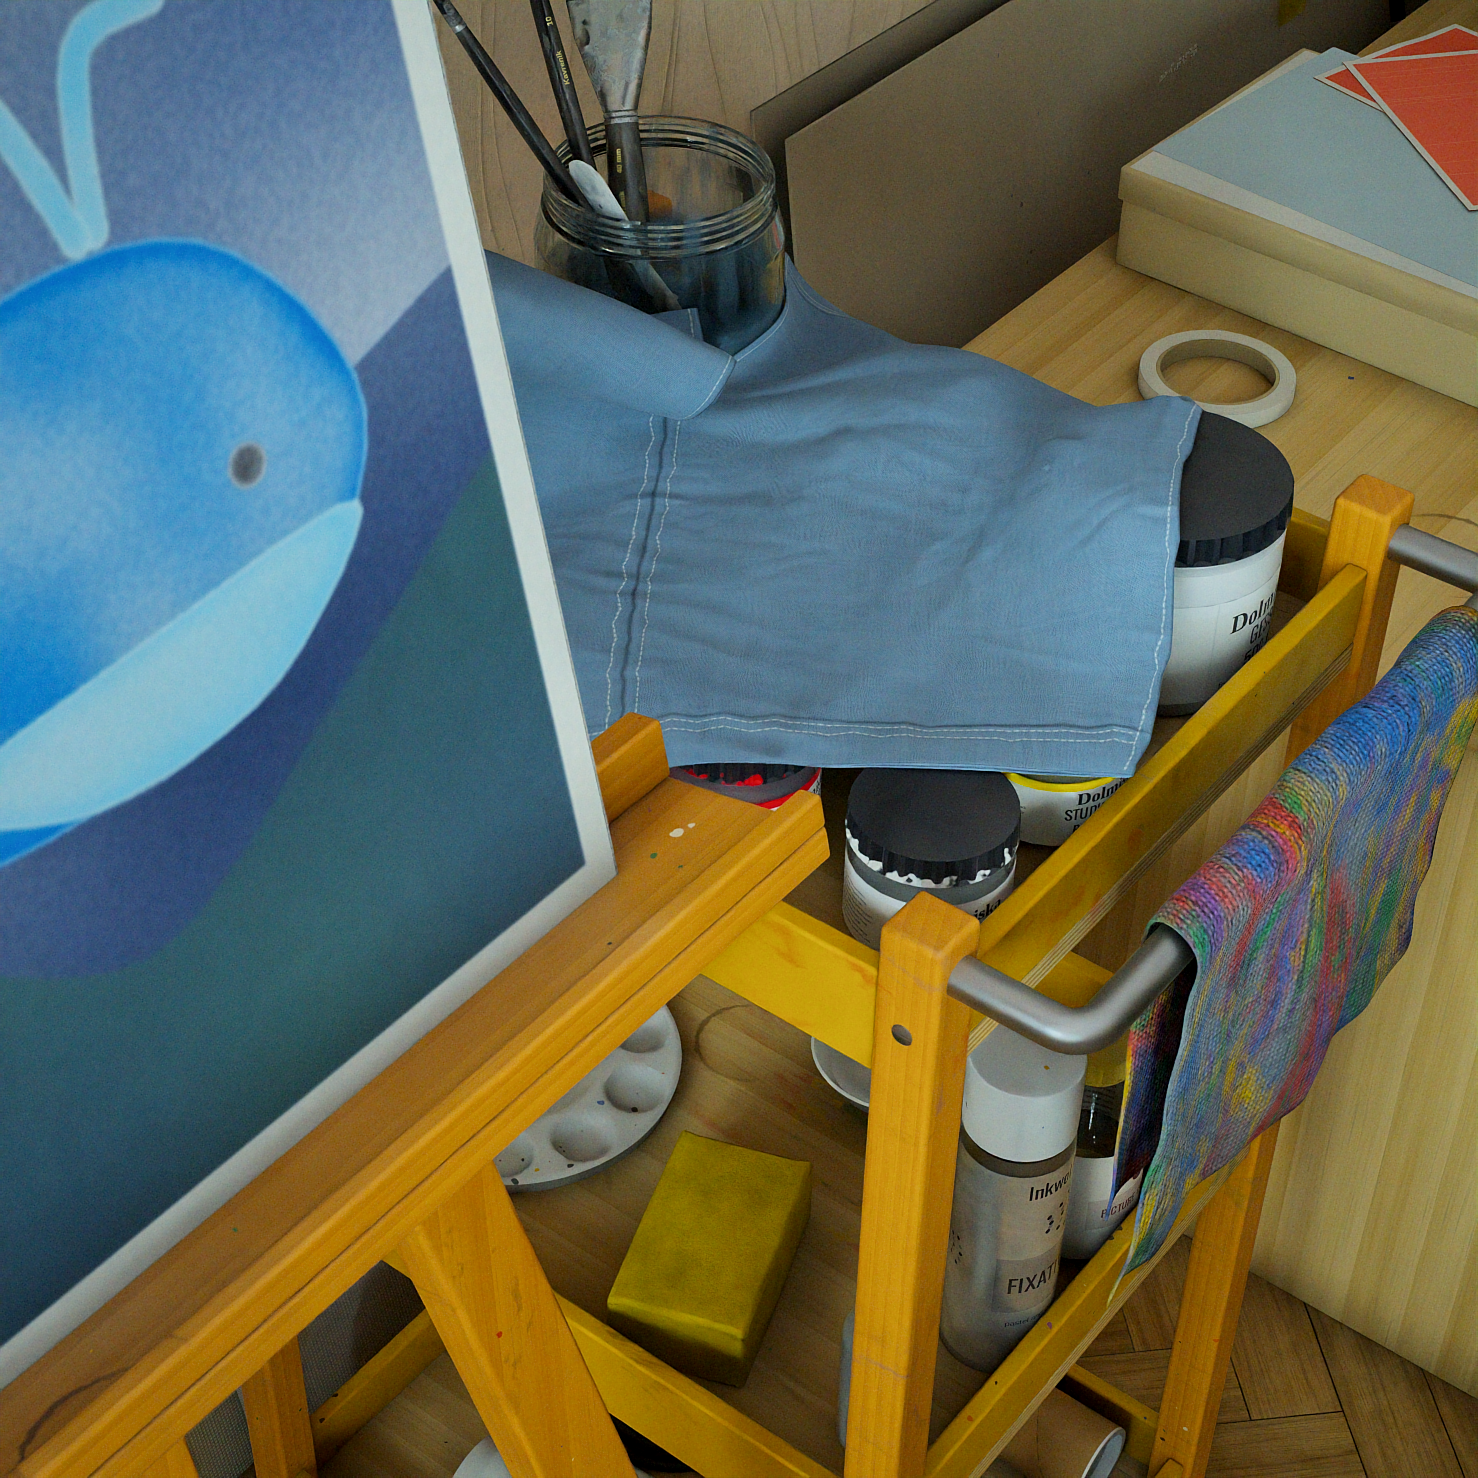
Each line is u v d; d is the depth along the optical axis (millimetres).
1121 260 1785
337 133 665
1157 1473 1529
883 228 1771
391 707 729
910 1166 982
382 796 734
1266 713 1094
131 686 656
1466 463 1617
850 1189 1325
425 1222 881
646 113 1579
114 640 648
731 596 1064
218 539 666
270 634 688
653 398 1113
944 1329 1249
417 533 721
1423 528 1565
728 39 1615
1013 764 992
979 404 1146
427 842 753
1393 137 1780
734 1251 1244
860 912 990
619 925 802
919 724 1011
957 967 922
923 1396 1087
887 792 982
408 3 673
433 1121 720
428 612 731
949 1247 1217
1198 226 1728
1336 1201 1704
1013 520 1084
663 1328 1222
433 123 690
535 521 756
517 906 790
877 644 1045
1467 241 1678
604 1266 1287
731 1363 1223
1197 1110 1009
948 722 1013
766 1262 1239
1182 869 1637
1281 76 1845
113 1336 687
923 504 1110
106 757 655
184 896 686
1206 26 2032
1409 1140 1635
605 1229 1304
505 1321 927
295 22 647
